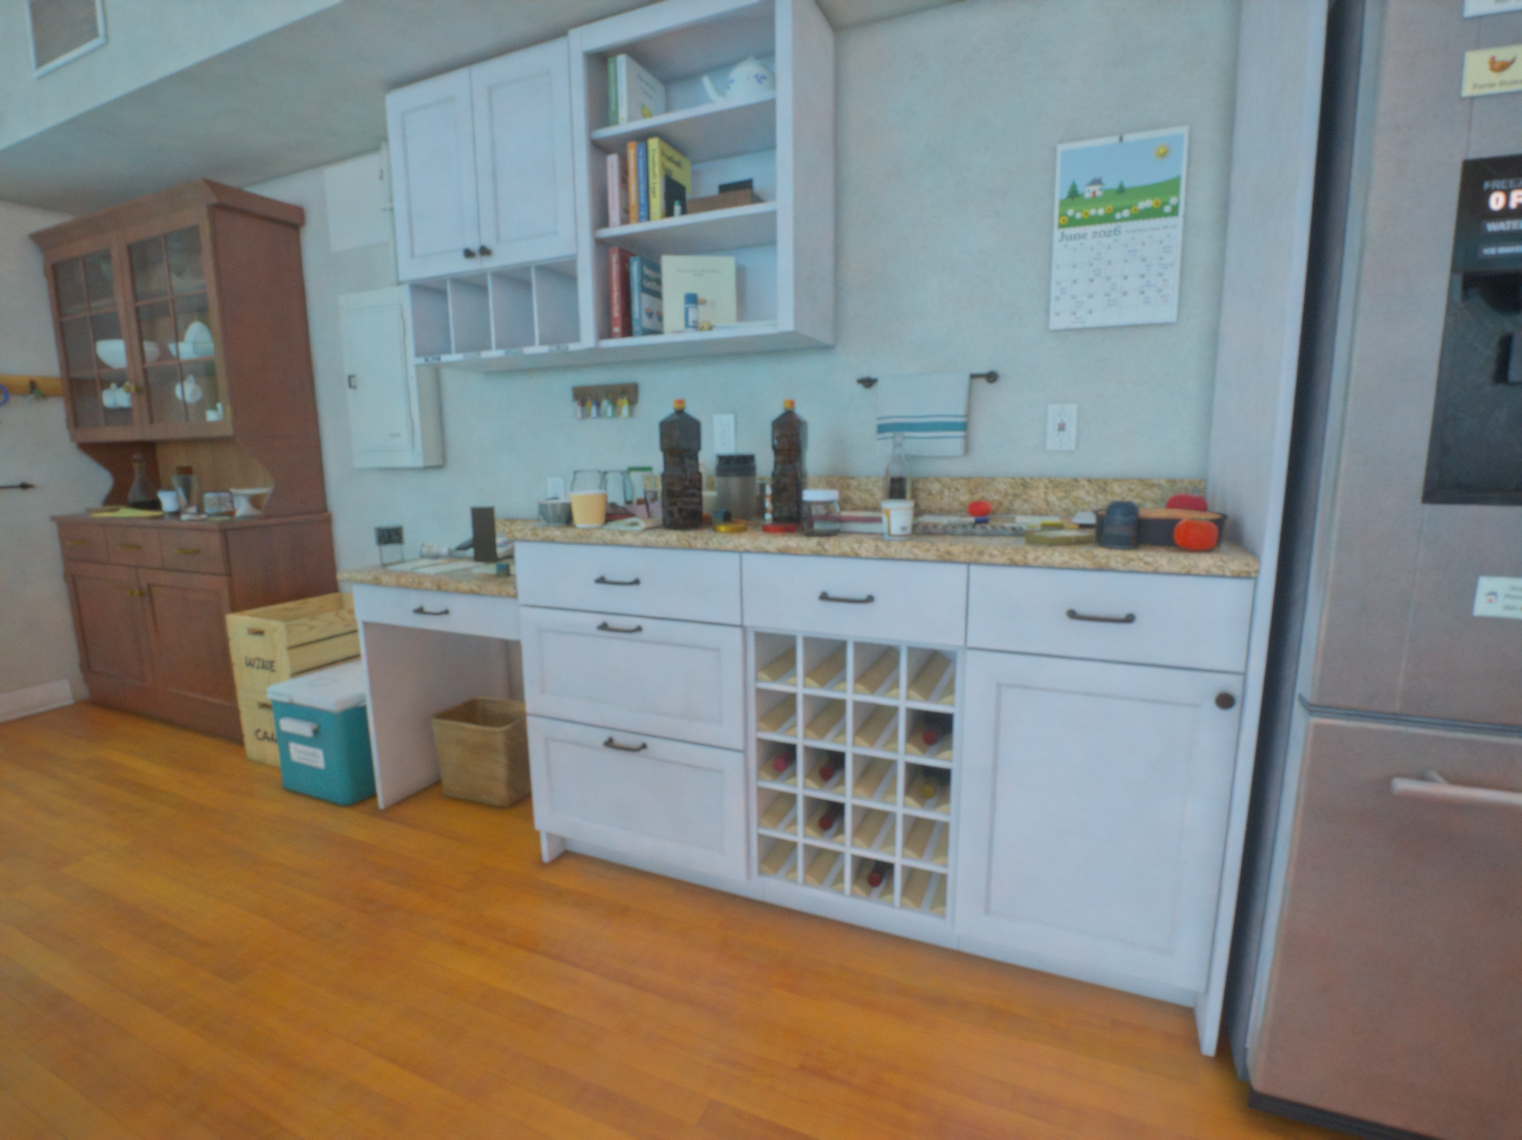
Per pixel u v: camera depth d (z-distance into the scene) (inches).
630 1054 51.85
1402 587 36.91
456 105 79.35
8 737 110.95
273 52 75.16
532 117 75.99
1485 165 32.80
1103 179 66.39
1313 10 39.20
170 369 113.06
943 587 54.12
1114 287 67.43
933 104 71.50
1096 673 50.73
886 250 75.67
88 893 70.74
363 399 104.47
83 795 91.71
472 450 102.96
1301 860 40.83
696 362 86.60
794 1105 47.57
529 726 73.36
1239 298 56.23
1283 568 46.13
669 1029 54.15
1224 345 61.65
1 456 116.43
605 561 66.19
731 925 66.23
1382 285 35.24
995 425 74.18
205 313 121.50
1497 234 33.05
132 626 116.43
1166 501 59.75
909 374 74.47
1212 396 66.08
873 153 74.58
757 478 84.92
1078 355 70.03
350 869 75.42
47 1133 44.79
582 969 60.62
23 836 81.43
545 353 81.81
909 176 73.54
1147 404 68.33
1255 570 45.32
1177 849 50.65
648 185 74.15
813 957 61.86
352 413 106.22
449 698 97.16
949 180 72.09
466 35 73.39
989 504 70.71
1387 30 33.50
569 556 67.76
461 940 64.30
